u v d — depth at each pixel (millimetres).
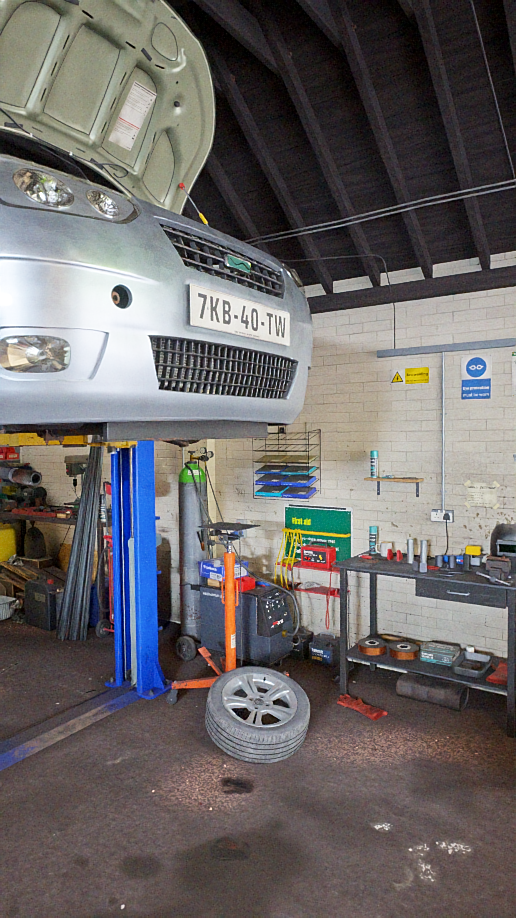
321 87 3473
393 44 3164
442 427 4250
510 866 2497
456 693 3874
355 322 4611
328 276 4634
